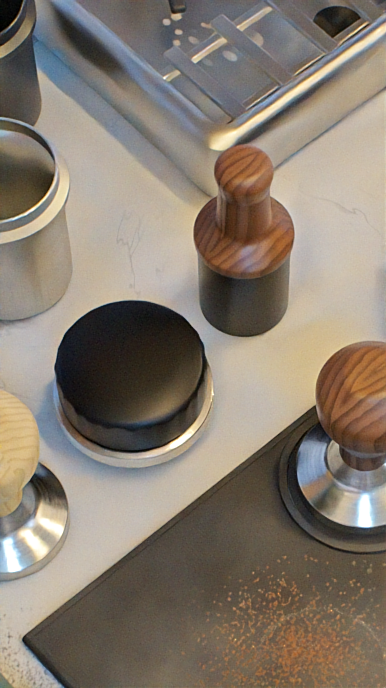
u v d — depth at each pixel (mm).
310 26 866
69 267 826
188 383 764
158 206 857
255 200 746
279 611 758
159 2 899
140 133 877
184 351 770
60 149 871
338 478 767
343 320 831
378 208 860
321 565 768
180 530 774
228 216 758
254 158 741
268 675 745
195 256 845
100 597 759
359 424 706
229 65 882
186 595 760
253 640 752
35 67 854
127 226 852
